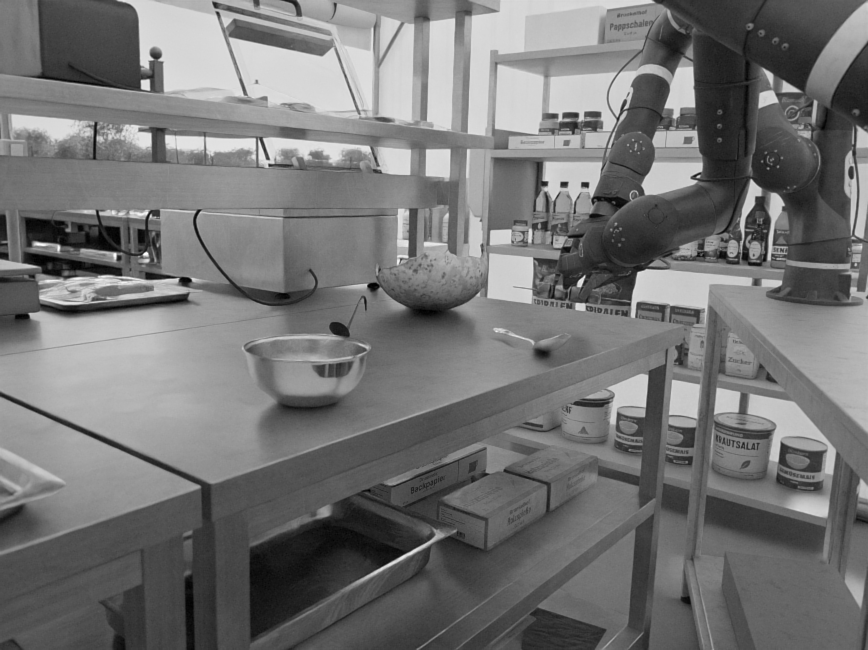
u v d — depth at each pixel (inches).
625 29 110.07
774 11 30.41
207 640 29.60
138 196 50.58
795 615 66.70
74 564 23.62
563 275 54.07
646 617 67.24
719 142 43.03
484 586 49.71
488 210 122.80
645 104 69.66
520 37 139.02
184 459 29.52
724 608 74.89
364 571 51.09
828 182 68.14
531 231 142.62
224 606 29.19
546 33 118.67
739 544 101.86
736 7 31.49
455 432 40.23
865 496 111.94
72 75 42.29
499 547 55.19
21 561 22.30
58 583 23.96
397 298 63.97
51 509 24.74
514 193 130.13
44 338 50.57
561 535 57.42
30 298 56.76
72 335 51.80
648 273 129.02
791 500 101.51
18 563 22.24
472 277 63.18
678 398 128.02
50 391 38.23
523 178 131.75
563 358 49.43
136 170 50.23
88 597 24.83
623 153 62.73
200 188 54.22
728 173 43.95
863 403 35.43
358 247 75.84
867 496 111.78
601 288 125.10
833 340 51.04
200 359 46.03
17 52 42.68
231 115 49.54
